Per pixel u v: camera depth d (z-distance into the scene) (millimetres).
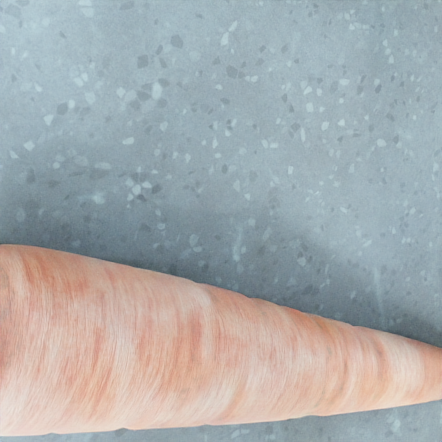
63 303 132
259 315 164
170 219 174
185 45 170
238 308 161
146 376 139
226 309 158
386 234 211
